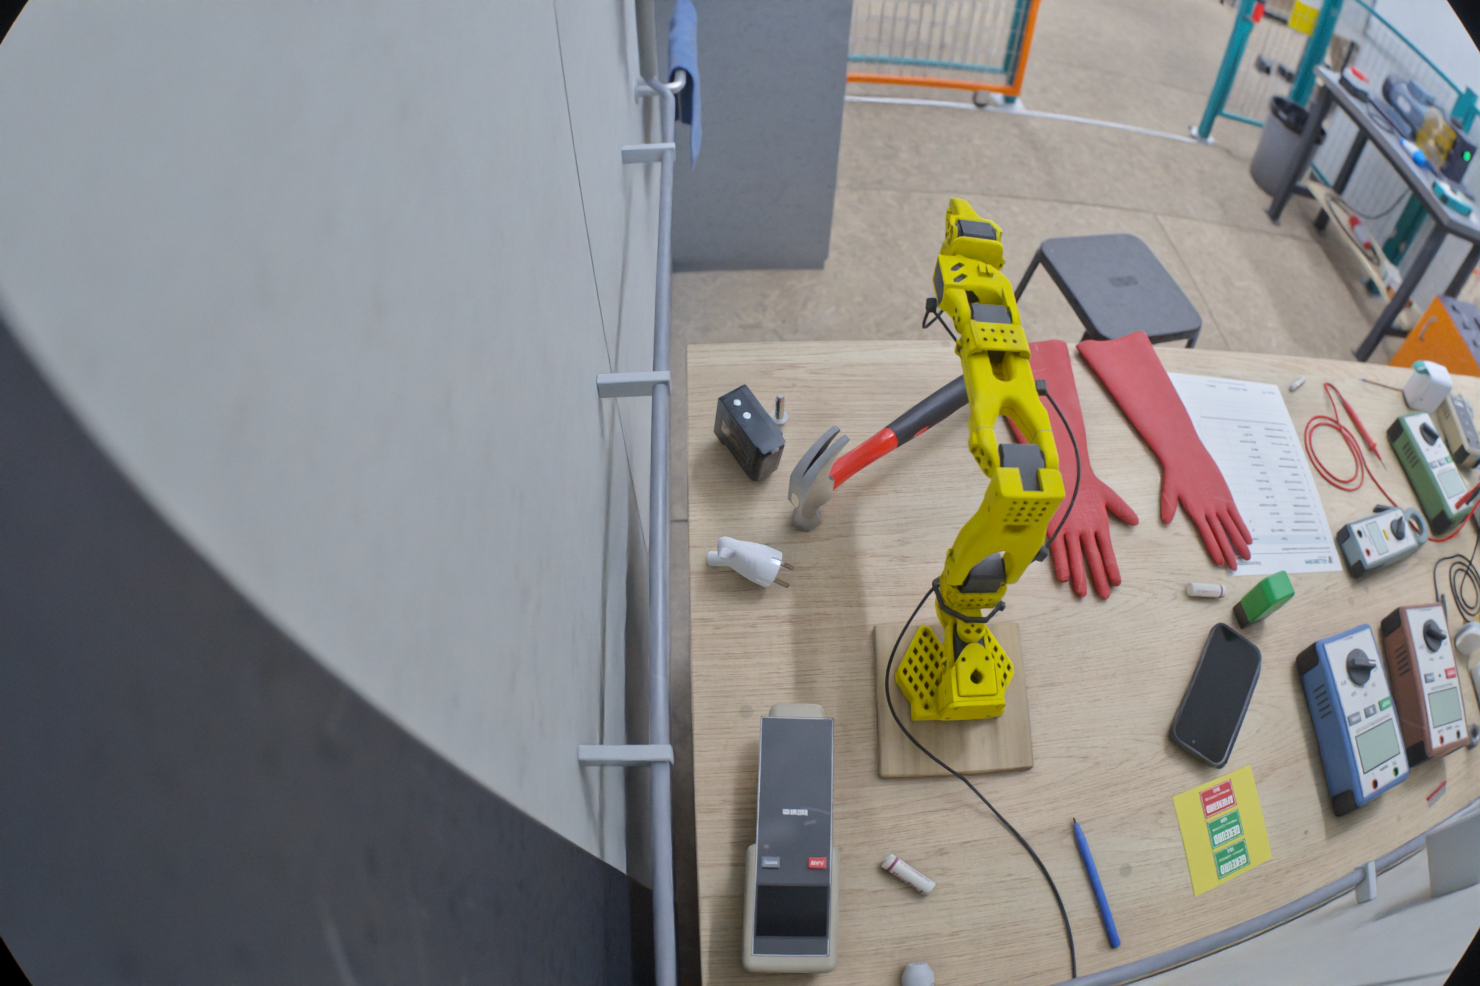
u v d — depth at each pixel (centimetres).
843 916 58.9
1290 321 220.7
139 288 11.1
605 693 70.9
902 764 65.2
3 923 5.2
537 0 43.3
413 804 23.1
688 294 216.3
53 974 5.8
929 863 61.2
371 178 22.1
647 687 110.6
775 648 72.3
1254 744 64.8
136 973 7.9
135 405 11.2
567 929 43.1
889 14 330.7
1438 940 21.1
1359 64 214.9
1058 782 64.6
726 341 206.6
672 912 49.4
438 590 29.1
